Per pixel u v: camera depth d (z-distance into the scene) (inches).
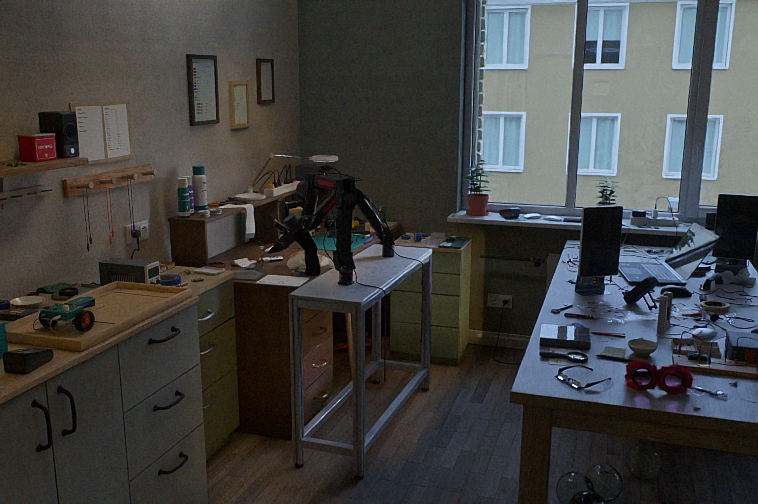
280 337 132.90
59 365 79.25
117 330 88.88
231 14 153.44
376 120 183.43
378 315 158.86
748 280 133.13
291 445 135.59
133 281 110.27
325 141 188.79
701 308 115.72
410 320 172.40
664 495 119.66
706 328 106.64
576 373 92.71
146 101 128.36
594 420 86.89
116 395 88.97
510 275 181.41
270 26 170.40
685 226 166.65
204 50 144.69
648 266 142.85
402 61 178.26
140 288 106.10
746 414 81.51
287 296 130.65
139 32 125.16
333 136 187.83
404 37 176.87
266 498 118.51
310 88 186.96
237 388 135.00
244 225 165.44
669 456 131.99
